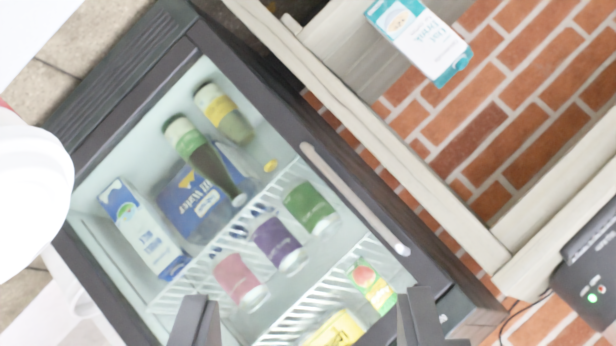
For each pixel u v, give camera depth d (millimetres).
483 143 1969
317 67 1534
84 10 1588
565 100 1923
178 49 1629
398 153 1462
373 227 1454
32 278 2179
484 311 1469
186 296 190
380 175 2029
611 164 1341
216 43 1606
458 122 1992
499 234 1401
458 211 1413
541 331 1855
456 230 1409
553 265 1545
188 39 1627
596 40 1922
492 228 1406
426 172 1441
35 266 2146
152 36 1656
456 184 1968
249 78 1572
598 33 1927
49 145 316
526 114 1946
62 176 324
